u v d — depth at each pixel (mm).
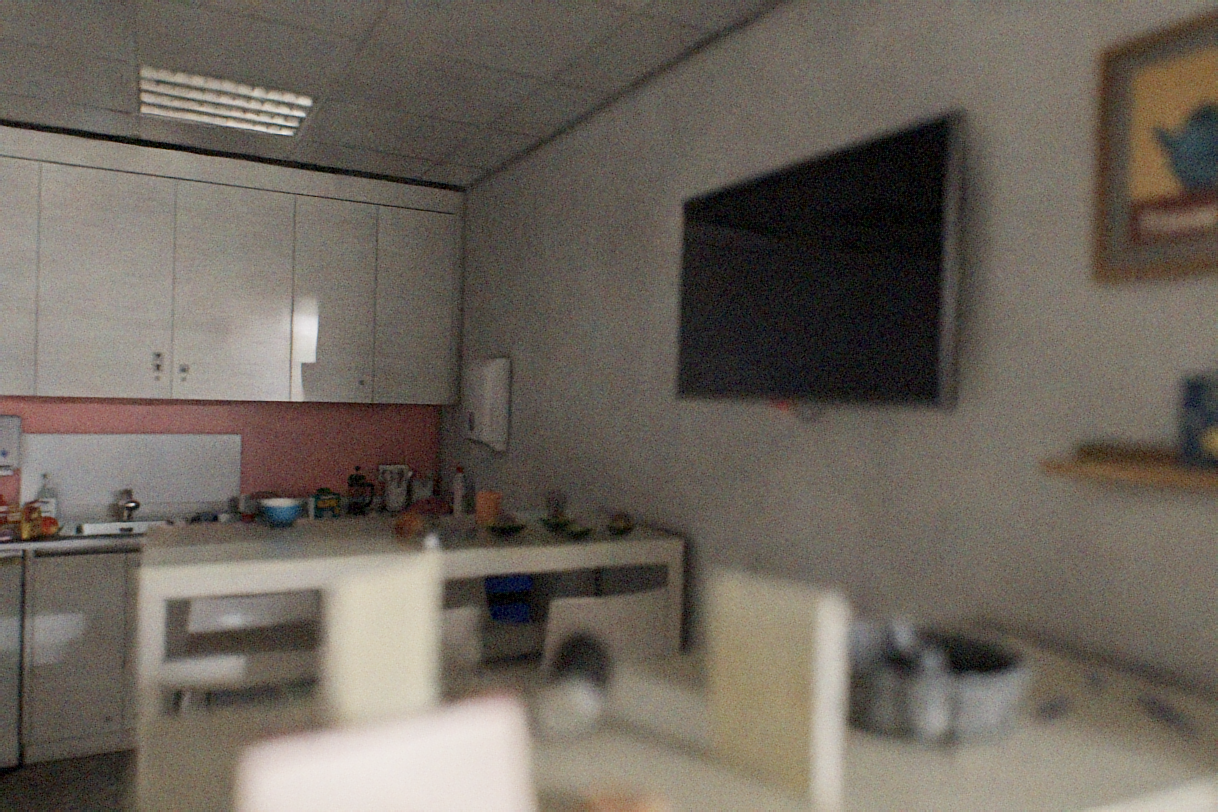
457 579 3042
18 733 3326
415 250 4281
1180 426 1247
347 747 669
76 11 2407
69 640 3401
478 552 2212
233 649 2666
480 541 2345
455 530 2372
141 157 3721
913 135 1673
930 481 1752
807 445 2081
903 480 1815
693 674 1285
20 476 3799
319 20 2415
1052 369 1521
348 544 2240
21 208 3517
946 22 1741
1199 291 1310
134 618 3505
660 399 2683
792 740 912
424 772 699
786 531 2143
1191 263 1302
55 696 3384
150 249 3738
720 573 2384
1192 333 1318
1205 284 1303
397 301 4246
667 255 2665
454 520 2700
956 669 1199
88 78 2947
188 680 2176
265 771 634
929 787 933
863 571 1910
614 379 2951
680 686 1230
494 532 2451
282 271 3993
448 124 3334
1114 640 1414
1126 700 1230
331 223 4089
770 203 2056
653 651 2315
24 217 3523
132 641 3504
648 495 2735
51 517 3492
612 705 1147
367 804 670
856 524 1932
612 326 2972
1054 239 1523
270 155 3876
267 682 2365
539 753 988
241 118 3362
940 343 1605
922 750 1031
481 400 3768
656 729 1070
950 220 1587
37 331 3554
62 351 3597
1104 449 1423
